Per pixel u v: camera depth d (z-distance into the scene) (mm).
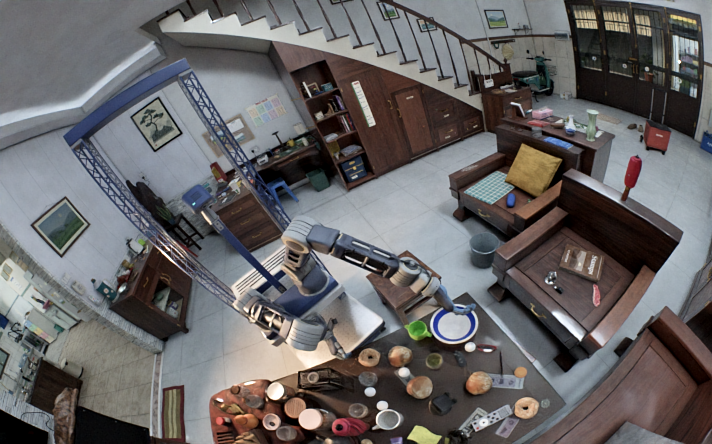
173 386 1645
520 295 1164
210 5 1920
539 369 990
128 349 2226
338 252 681
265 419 779
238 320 2122
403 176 3091
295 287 1168
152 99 2397
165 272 2368
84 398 1621
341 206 3031
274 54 2229
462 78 3611
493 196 1692
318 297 1094
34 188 1170
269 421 774
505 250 1192
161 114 2564
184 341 2095
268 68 2746
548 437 497
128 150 2626
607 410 431
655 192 1294
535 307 1054
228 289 1250
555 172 1372
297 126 2893
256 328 1983
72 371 1890
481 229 1988
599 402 483
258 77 2778
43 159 1319
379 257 667
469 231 2024
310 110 2755
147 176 2951
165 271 2377
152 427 1283
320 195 3440
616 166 1785
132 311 1798
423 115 2924
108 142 2422
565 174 1076
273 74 2818
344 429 549
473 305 628
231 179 3177
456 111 3017
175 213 3432
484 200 1694
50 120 1271
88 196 1969
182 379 1707
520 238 1206
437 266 1877
